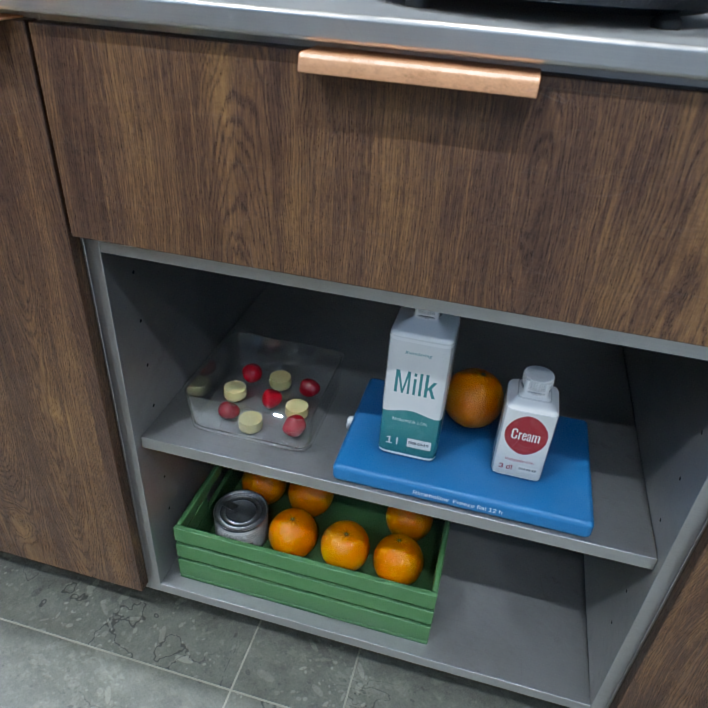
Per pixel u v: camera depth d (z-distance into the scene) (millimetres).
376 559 942
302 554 968
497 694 957
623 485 778
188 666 967
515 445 717
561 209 487
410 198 514
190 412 847
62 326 694
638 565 698
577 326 554
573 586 986
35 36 525
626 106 439
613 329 528
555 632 918
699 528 635
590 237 493
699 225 467
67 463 822
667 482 707
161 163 556
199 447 792
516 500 713
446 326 677
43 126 568
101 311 691
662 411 774
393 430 744
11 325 714
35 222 627
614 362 1006
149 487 855
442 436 797
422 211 517
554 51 422
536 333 1067
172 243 598
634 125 444
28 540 948
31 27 521
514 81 426
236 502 1013
